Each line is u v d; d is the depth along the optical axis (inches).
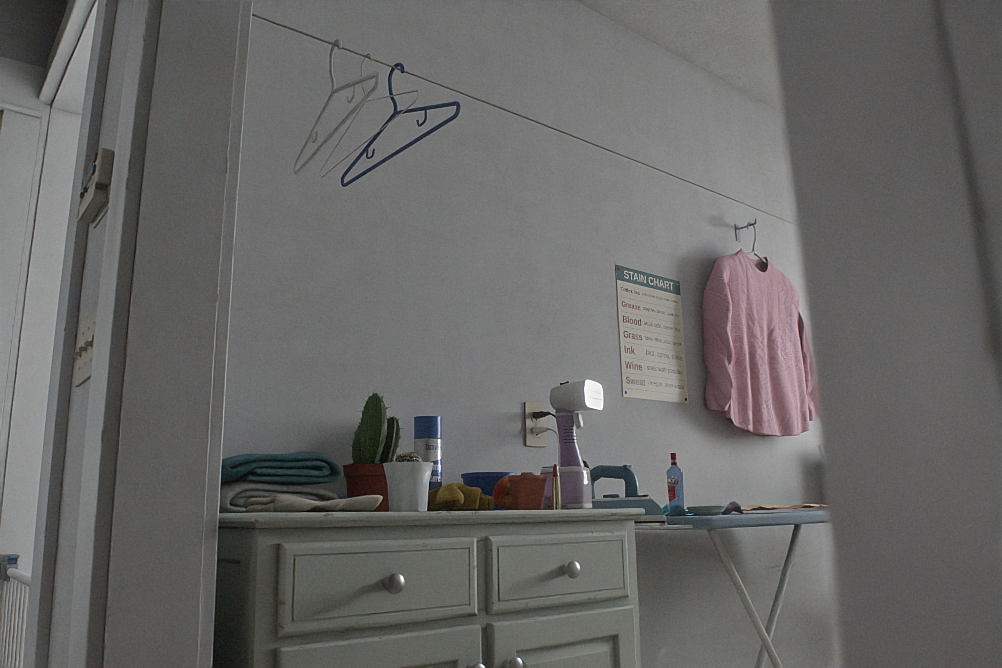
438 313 74.42
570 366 84.08
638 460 88.01
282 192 66.47
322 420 64.81
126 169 43.19
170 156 44.40
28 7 90.57
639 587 84.31
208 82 46.72
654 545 87.04
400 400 69.93
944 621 7.65
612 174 94.84
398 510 52.91
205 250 44.69
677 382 94.90
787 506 82.48
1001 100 7.83
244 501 50.30
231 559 46.47
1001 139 7.79
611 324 89.49
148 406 41.09
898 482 8.22
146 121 44.11
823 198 9.35
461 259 77.45
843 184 9.16
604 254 91.06
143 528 39.75
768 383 101.65
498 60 86.20
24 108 86.94
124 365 41.00
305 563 44.65
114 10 60.12
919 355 8.21
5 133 85.84
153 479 40.54
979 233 7.90
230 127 47.36
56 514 51.23
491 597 52.32
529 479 59.80
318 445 64.15
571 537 57.76
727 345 96.44
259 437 61.14
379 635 47.09
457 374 74.45
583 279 87.99
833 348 9.01
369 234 71.22
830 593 107.87
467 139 81.02
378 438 58.59
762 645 83.75
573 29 95.63
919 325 8.25
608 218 92.76
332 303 67.49
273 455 53.85
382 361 69.53
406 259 73.28
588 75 95.69
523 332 80.76
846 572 8.53
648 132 101.20
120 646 37.96
